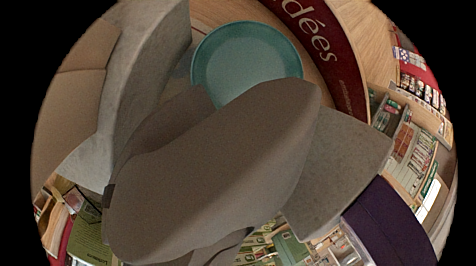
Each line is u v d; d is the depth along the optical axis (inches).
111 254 4.37
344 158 3.61
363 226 2.48
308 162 4.70
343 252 75.68
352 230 2.72
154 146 2.42
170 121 2.67
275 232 16.16
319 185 4.01
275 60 4.60
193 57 3.13
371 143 2.89
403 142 18.77
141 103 2.61
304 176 4.60
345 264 68.36
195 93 3.00
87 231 3.44
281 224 15.94
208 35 2.64
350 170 3.32
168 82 4.03
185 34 2.02
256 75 5.00
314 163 4.49
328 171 3.94
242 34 3.26
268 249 139.97
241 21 2.44
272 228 16.21
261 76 5.09
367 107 4.53
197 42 3.21
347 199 3.08
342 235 84.33
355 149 3.36
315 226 3.52
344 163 3.56
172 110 2.58
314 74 5.65
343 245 78.82
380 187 2.43
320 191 3.90
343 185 3.35
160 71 2.56
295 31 3.30
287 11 2.06
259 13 2.57
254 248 9.45
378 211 2.24
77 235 2.36
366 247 2.10
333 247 85.48
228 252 2.01
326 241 94.14
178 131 3.01
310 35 3.01
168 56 2.30
